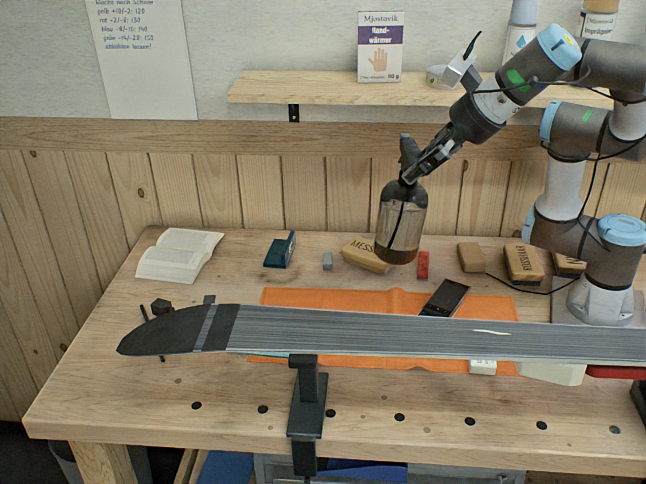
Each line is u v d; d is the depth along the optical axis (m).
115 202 1.543
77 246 1.634
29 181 1.531
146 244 1.493
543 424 1.002
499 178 1.409
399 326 0.963
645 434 0.982
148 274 1.373
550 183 1.110
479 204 1.452
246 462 1.697
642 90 0.797
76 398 1.069
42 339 1.847
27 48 1.336
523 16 1.114
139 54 1.316
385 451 0.989
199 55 1.310
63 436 1.044
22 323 1.817
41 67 1.358
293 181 1.463
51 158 1.487
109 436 1.032
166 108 1.381
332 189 1.465
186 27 1.279
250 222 1.540
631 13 1.186
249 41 1.284
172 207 1.536
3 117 1.436
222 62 1.314
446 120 1.342
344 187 1.459
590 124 0.994
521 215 1.458
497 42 1.239
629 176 1.377
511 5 1.197
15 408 2.050
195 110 1.378
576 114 1.009
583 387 1.070
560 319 1.200
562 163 1.059
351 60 1.287
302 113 1.363
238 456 1.714
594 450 0.957
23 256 1.670
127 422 1.021
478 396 1.056
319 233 1.522
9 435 2.107
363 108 1.344
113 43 1.308
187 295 1.316
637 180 1.381
